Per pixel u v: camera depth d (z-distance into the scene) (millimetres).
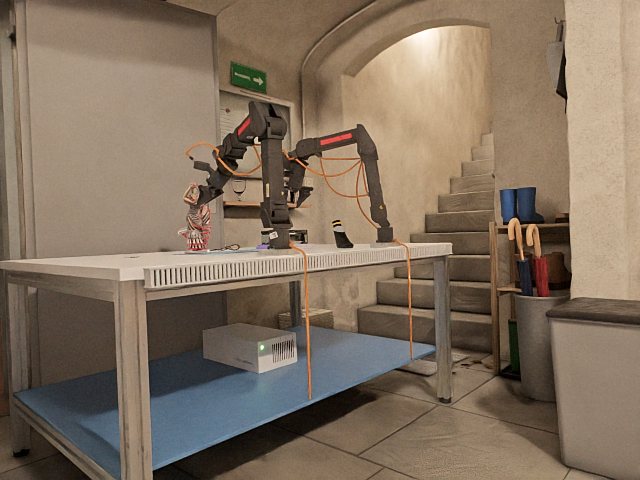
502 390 2154
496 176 2656
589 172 1758
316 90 3565
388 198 3841
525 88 2534
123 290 974
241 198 3011
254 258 1221
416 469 1466
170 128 2366
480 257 3388
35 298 2007
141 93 2278
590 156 1754
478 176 4473
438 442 1648
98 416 1382
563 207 2428
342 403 2058
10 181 2042
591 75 1743
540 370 2003
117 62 2210
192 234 1647
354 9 3038
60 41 2063
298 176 1810
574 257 1809
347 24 3199
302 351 2071
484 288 3095
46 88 2028
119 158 2212
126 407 982
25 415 1526
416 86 4203
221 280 1107
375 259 1568
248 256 1323
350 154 3471
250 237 3063
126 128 2233
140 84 2275
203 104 2477
